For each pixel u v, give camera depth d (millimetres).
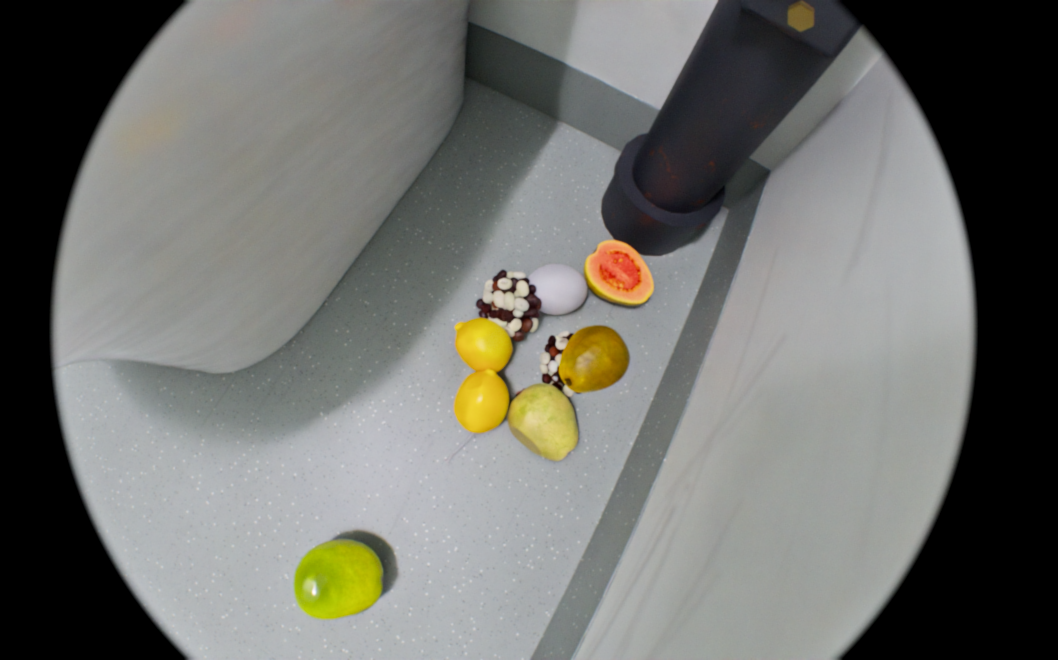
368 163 416
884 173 255
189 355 354
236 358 422
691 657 206
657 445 414
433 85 452
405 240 534
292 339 483
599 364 442
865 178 278
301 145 286
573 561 441
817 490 192
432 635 406
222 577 400
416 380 483
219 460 436
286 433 452
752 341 342
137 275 203
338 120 315
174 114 152
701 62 323
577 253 551
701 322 476
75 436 418
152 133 146
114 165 136
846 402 203
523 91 596
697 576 246
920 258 190
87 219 138
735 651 180
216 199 227
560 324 519
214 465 433
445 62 447
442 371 489
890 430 165
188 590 390
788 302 314
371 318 500
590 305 530
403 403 474
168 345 312
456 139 587
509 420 451
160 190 175
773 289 350
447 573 426
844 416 199
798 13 218
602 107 552
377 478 448
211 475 430
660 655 231
